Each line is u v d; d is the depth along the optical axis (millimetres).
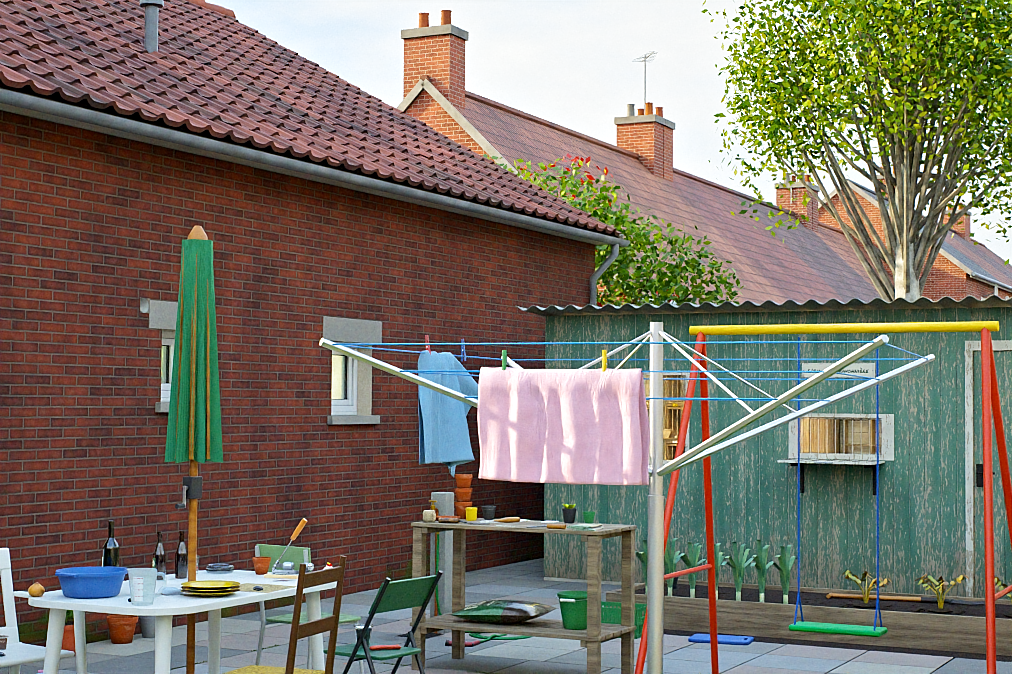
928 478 12577
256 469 11827
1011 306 12688
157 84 11723
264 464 11917
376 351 13344
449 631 10810
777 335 13189
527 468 4107
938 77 17271
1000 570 12307
